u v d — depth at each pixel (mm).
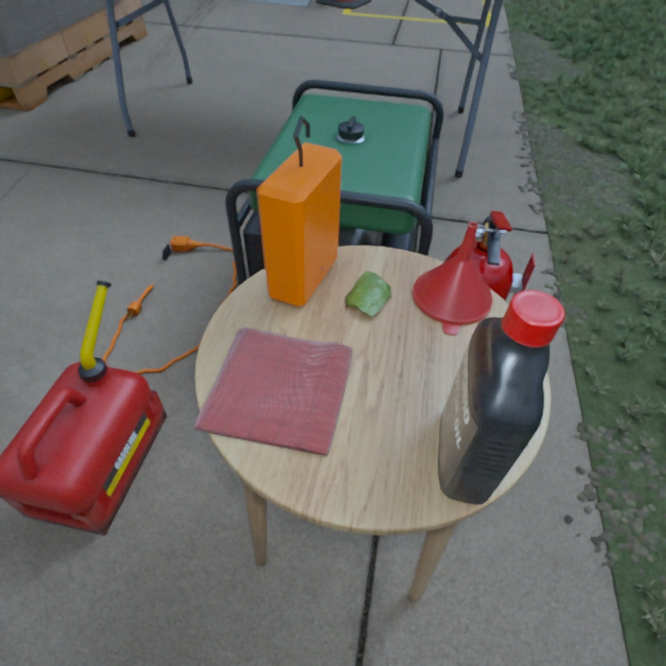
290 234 552
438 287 632
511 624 827
